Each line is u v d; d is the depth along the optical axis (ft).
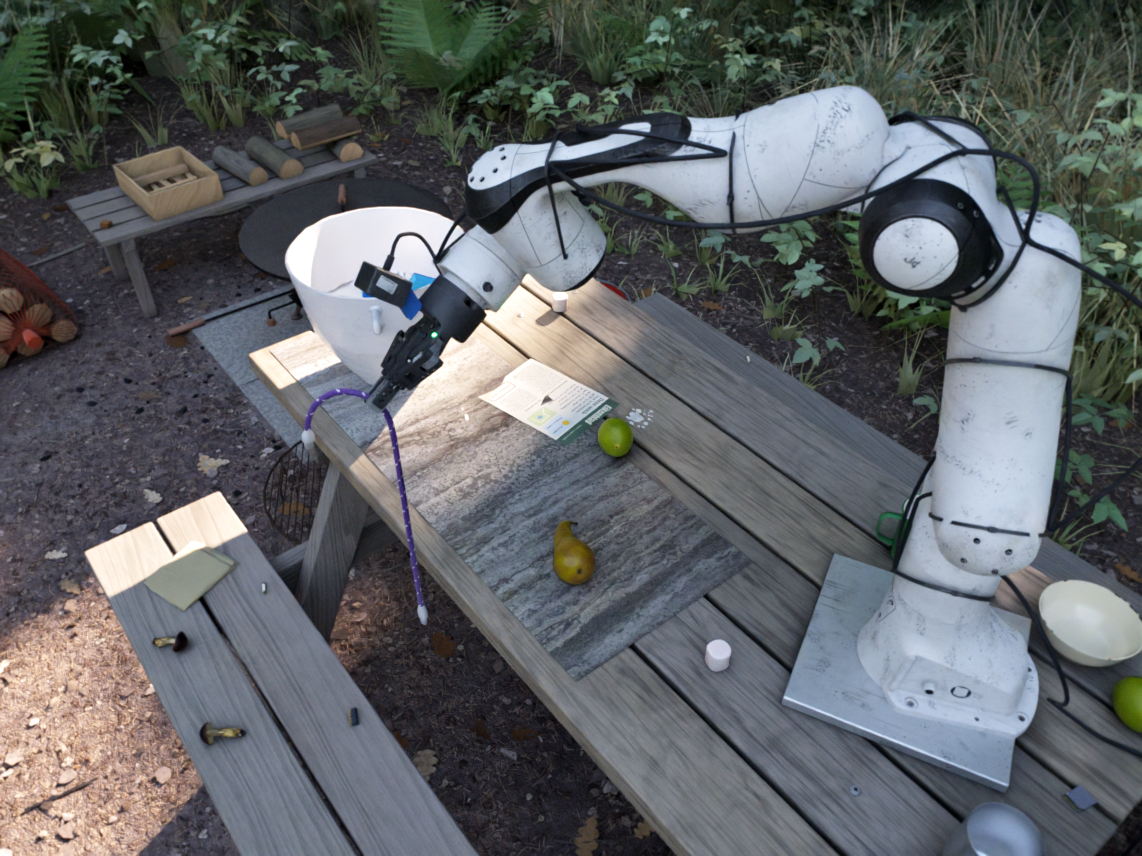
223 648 5.276
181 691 5.064
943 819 3.537
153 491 8.309
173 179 10.495
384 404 3.571
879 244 2.582
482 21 15.049
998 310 2.741
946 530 3.060
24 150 12.411
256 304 10.582
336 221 5.474
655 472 4.984
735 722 3.850
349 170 10.959
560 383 5.559
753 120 2.795
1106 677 4.011
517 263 3.534
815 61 14.562
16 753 6.392
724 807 3.574
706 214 2.933
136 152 12.924
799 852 3.443
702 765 3.706
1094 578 5.650
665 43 15.138
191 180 10.336
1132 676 3.821
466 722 6.562
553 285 3.403
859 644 4.039
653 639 4.165
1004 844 3.354
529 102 14.858
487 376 5.614
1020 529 2.948
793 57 15.148
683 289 10.773
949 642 3.639
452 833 4.467
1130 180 10.774
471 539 4.616
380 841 4.439
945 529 3.063
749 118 2.815
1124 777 3.664
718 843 3.469
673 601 4.321
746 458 5.066
